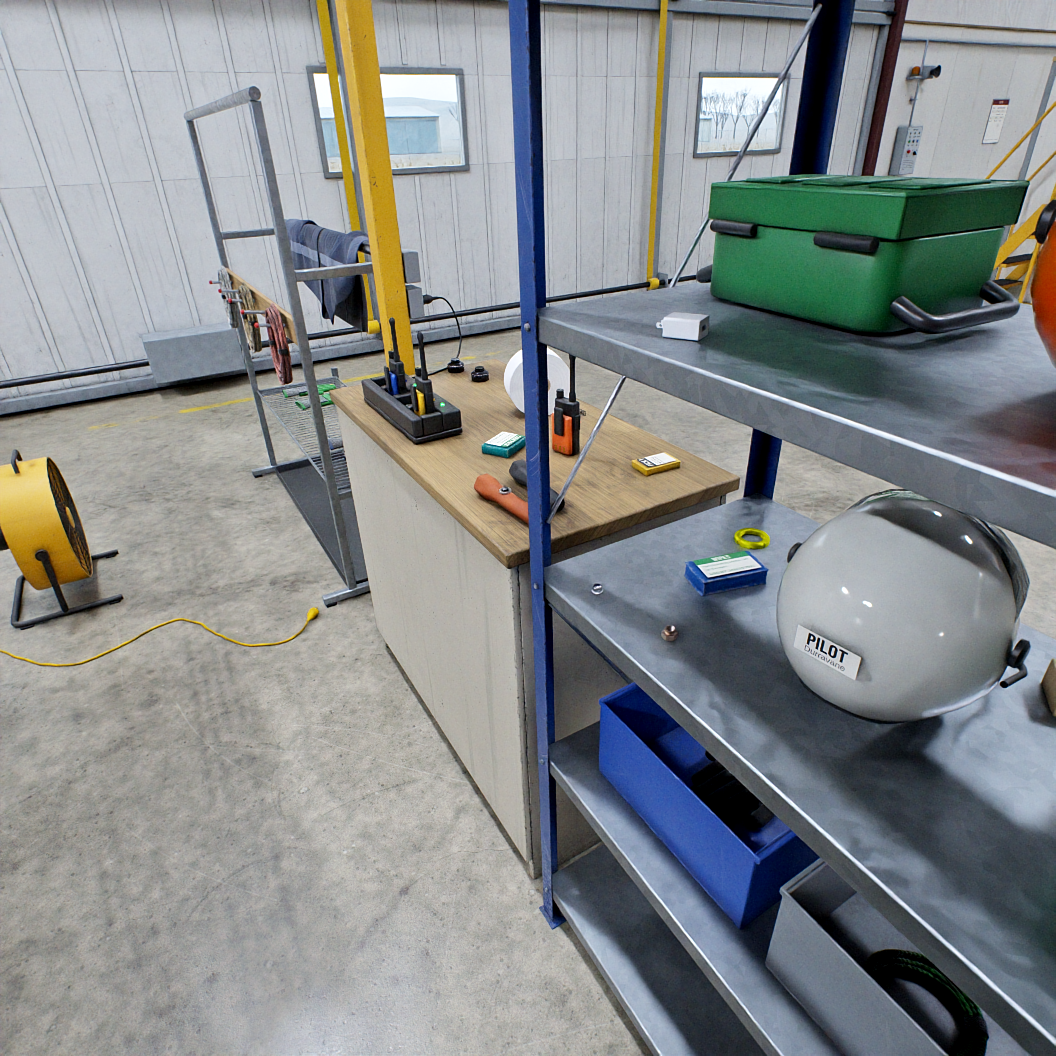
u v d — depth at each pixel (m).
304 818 1.758
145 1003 1.388
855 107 7.252
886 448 0.482
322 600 2.601
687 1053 1.181
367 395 1.746
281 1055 1.301
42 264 4.357
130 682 2.232
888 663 0.671
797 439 0.548
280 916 1.536
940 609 0.656
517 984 1.397
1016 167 9.073
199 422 4.354
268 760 1.929
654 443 1.492
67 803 1.823
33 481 2.404
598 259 6.430
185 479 3.602
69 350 4.622
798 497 3.209
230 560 2.876
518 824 1.515
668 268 6.891
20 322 4.424
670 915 0.991
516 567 1.145
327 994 1.392
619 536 1.242
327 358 5.449
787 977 0.888
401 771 1.880
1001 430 0.478
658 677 0.848
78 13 3.961
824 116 0.961
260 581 2.729
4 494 2.354
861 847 0.639
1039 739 0.744
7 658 2.359
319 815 1.765
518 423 1.623
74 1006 1.387
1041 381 0.565
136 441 4.100
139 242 4.567
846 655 0.683
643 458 1.385
